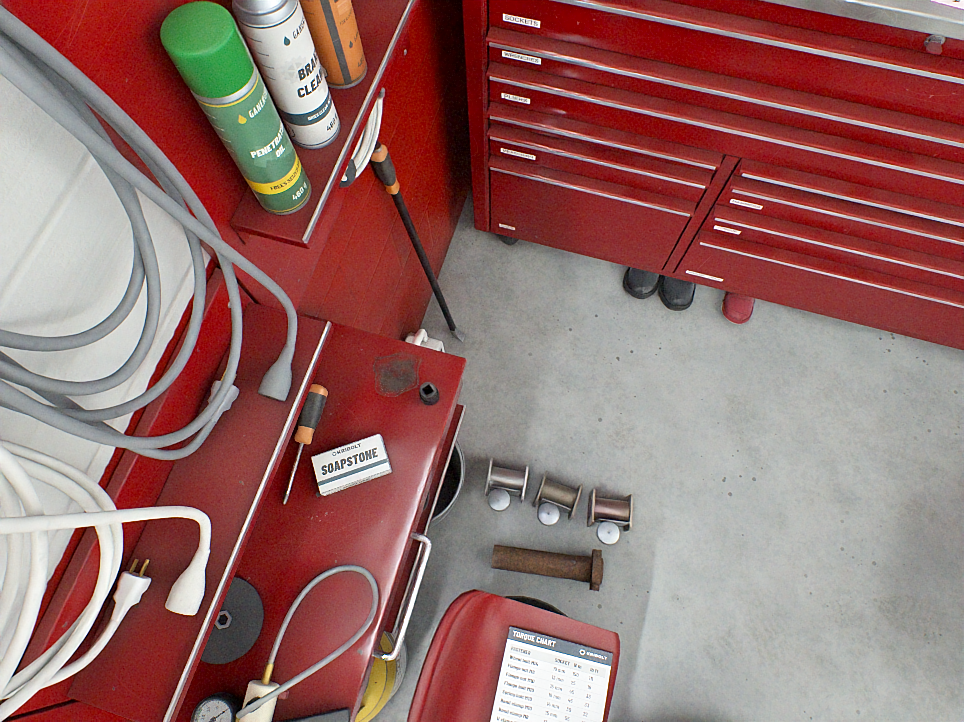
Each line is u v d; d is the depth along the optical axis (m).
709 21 1.036
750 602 1.706
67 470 0.527
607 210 1.639
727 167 1.366
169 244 0.685
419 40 1.285
